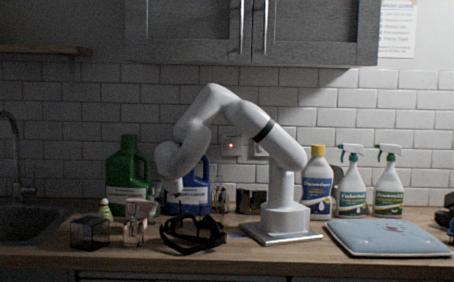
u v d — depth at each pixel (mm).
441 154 1879
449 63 1840
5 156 1901
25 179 1910
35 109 1874
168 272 1372
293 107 1864
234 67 1845
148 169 1681
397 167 1888
